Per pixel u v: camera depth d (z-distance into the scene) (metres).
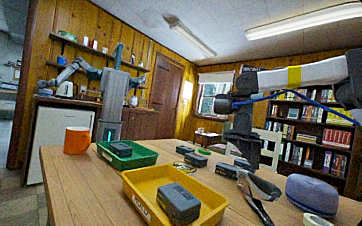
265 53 2.642
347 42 2.015
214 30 2.183
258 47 2.471
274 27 1.822
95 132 1.733
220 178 0.527
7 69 3.895
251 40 2.294
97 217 0.269
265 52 2.605
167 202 0.294
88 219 0.262
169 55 3.132
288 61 2.574
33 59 1.653
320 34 1.932
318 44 2.152
